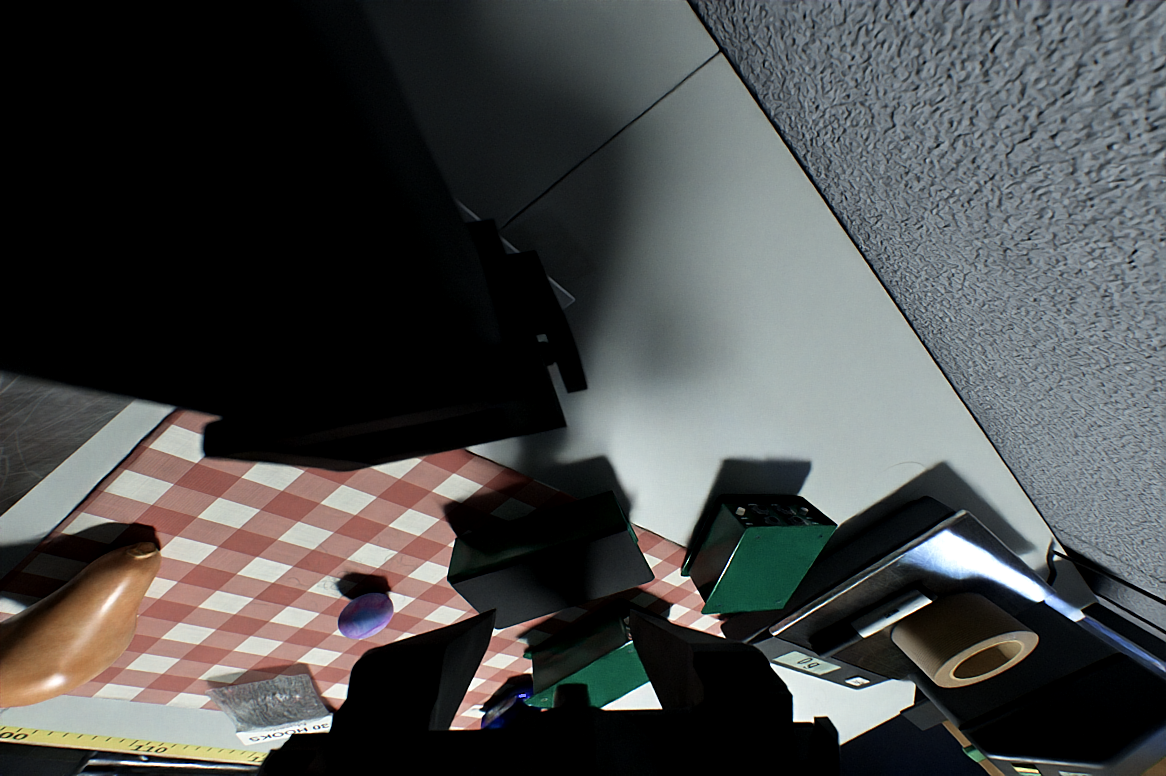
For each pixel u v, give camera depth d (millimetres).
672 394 276
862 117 183
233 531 258
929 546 349
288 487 251
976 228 193
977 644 353
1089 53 116
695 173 213
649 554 347
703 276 241
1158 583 419
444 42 170
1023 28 121
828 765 119
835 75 174
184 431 222
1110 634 3195
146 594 268
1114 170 136
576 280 227
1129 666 426
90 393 194
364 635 277
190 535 253
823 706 582
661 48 185
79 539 240
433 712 127
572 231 214
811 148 221
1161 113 117
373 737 119
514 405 76
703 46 188
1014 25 122
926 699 504
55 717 304
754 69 201
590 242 219
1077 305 193
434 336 51
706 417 291
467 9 166
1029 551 483
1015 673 463
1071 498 383
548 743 100
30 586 248
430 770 114
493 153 191
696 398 281
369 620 278
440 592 320
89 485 227
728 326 260
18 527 231
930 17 134
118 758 1227
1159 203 136
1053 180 152
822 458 335
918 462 363
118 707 312
